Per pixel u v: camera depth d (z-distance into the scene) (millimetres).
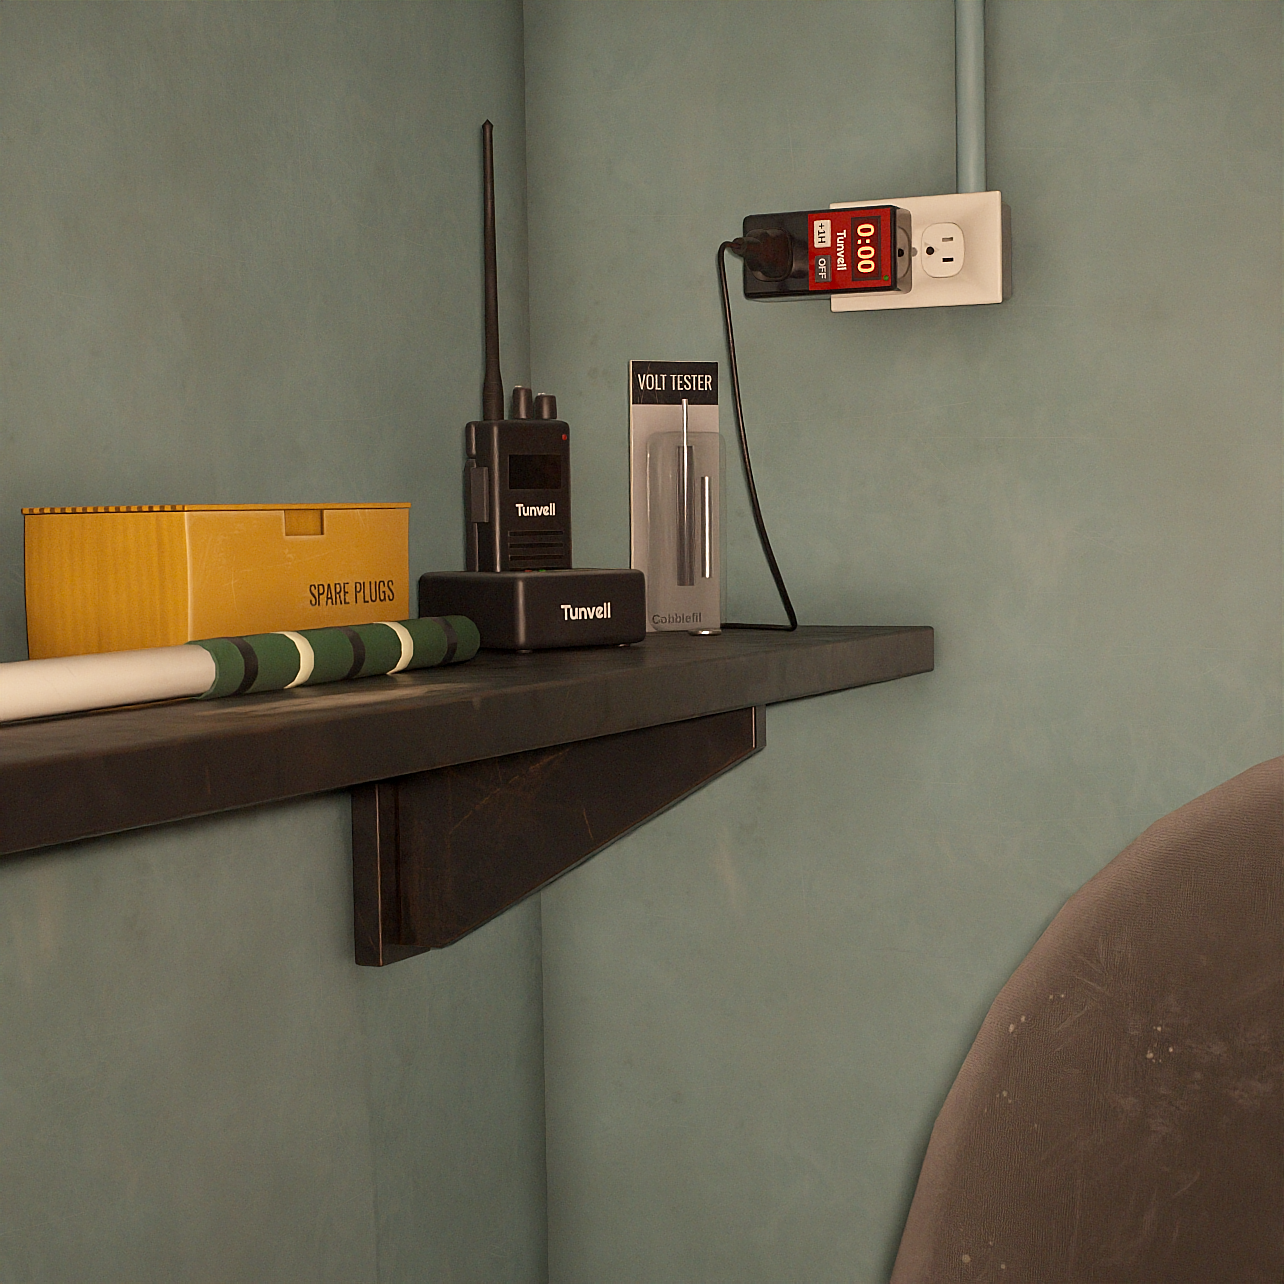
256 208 1453
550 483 1445
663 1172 1744
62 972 1301
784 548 1678
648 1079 1745
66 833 838
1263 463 1535
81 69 1309
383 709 1019
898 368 1635
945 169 1613
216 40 1416
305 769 967
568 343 1740
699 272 1693
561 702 1159
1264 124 1523
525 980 1755
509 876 1516
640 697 1234
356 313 1550
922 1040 1654
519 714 1122
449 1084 1661
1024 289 1595
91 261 1317
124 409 1343
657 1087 1743
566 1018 1771
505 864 1516
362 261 1556
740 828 1704
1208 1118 845
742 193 1676
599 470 1735
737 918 1708
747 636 1532
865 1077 1674
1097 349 1576
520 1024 1749
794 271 1581
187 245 1393
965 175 1587
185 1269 1399
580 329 1735
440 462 1644
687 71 1689
